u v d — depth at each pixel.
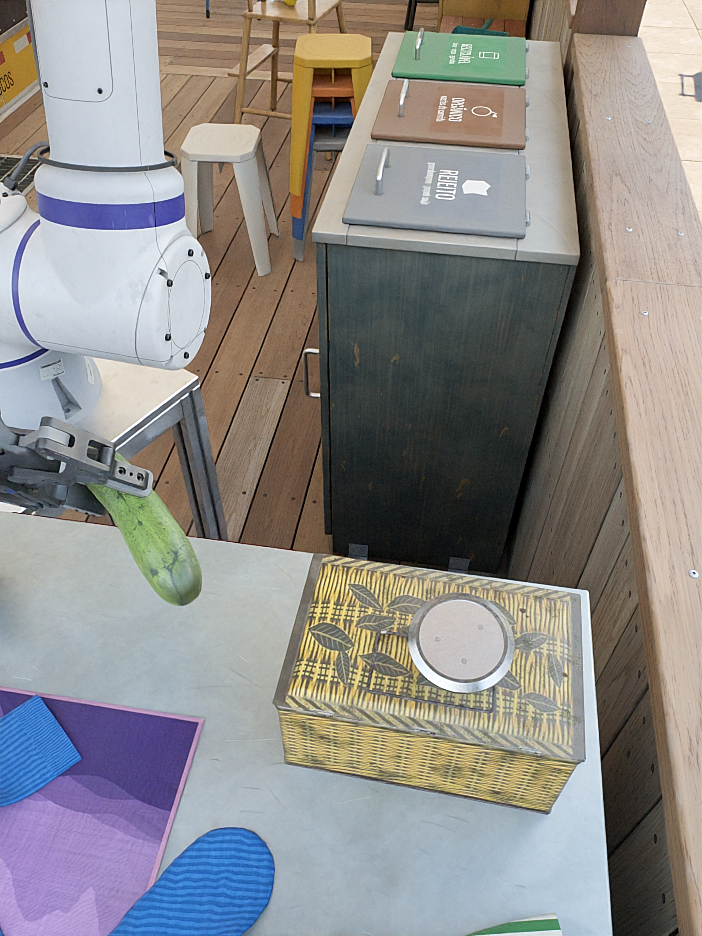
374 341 1.425
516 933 0.496
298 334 2.587
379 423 1.580
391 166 1.406
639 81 1.531
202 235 3.041
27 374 0.949
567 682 0.517
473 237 1.256
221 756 0.591
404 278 1.314
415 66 1.768
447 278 1.300
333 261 1.312
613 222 1.134
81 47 0.696
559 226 1.283
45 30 0.698
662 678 0.618
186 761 0.586
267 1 3.347
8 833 0.549
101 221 0.761
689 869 0.519
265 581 0.705
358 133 1.540
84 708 0.616
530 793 0.541
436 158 1.430
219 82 4.186
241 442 2.220
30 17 0.762
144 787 0.573
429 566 1.915
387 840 0.549
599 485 0.999
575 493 1.158
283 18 3.198
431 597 0.562
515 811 0.563
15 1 3.860
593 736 0.603
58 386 1.002
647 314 0.968
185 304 0.864
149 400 1.053
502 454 1.587
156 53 0.748
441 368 1.446
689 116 3.898
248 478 2.121
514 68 1.762
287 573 0.712
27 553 0.726
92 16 0.684
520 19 3.583
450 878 0.531
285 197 3.267
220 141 2.606
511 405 1.485
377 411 1.556
